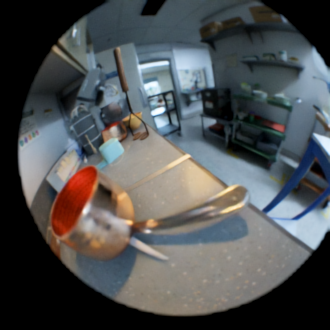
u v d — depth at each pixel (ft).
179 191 0.531
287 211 1.719
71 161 0.855
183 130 8.424
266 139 4.128
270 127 2.943
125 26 1.937
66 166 0.709
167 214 0.425
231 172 3.992
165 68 16.482
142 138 1.243
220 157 4.913
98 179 0.260
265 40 1.485
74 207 0.275
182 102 9.844
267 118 3.880
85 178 0.375
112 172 0.771
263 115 4.020
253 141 4.305
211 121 9.028
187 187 0.544
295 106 2.204
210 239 0.292
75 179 0.320
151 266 0.204
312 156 0.465
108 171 0.793
